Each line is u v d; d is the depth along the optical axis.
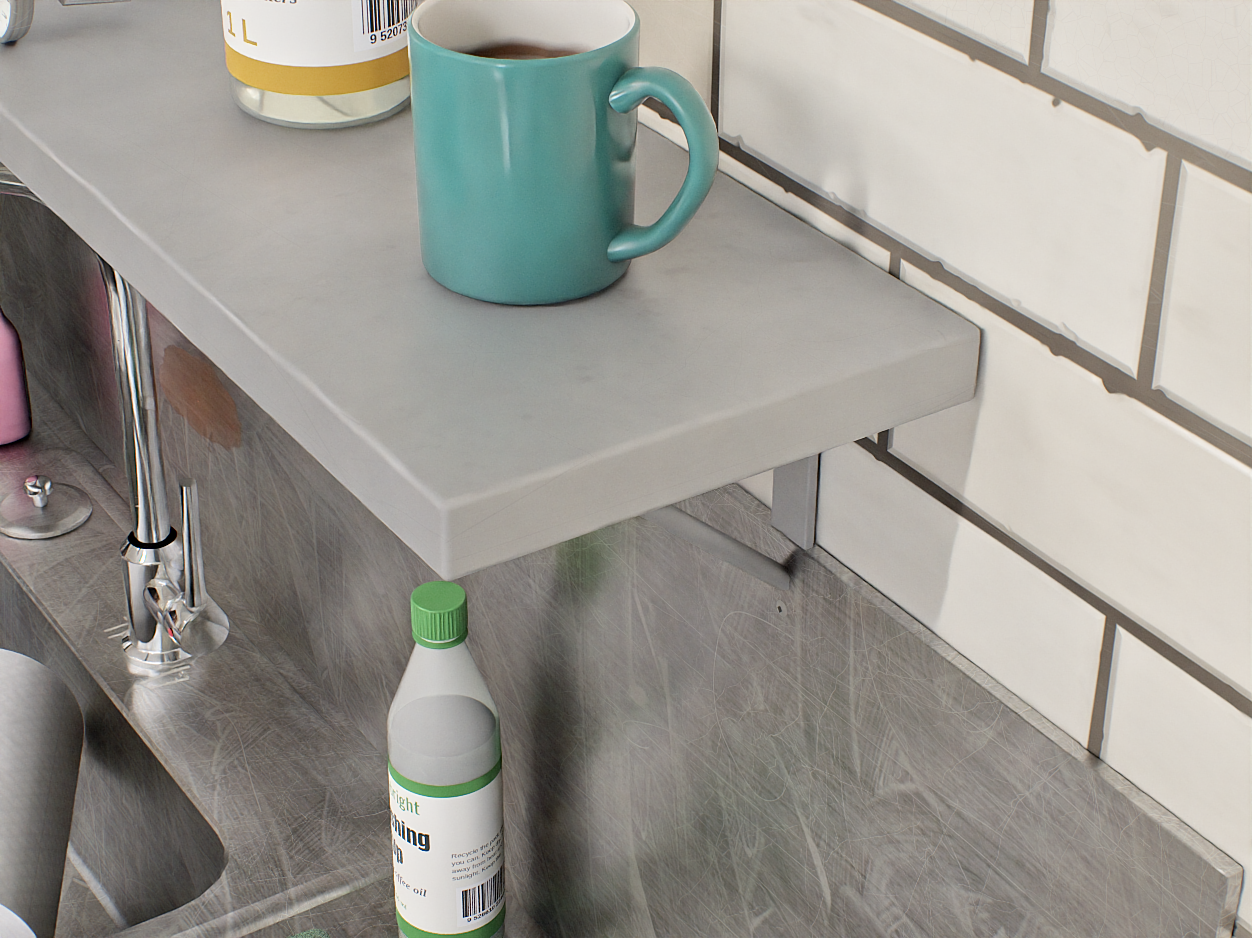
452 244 0.862
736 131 0.961
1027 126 0.813
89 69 1.057
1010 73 0.813
